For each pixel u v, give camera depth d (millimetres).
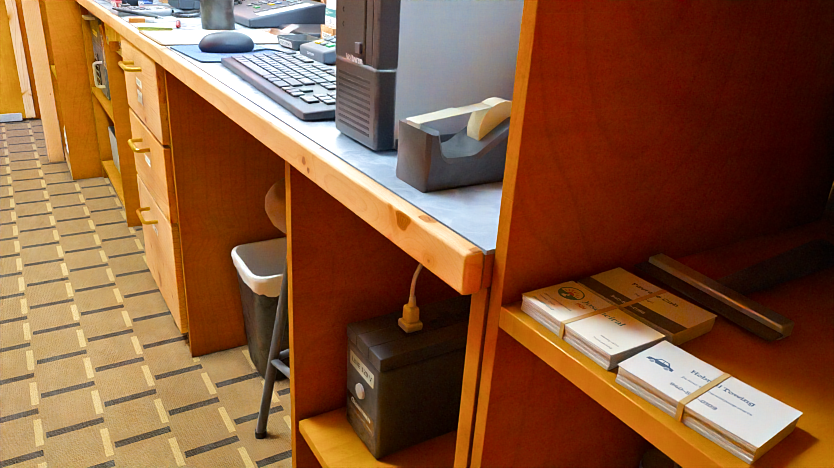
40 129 3510
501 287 483
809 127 625
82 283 1987
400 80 676
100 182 2811
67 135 2739
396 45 658
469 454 561
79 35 2629
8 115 3576
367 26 660
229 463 1334
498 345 503
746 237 639
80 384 1540
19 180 2774
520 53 424
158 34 1444
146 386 1548
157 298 1931
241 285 1568
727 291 499
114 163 2783
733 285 507
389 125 688
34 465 1298
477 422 542
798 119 609
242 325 1705
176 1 2007
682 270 527
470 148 616
